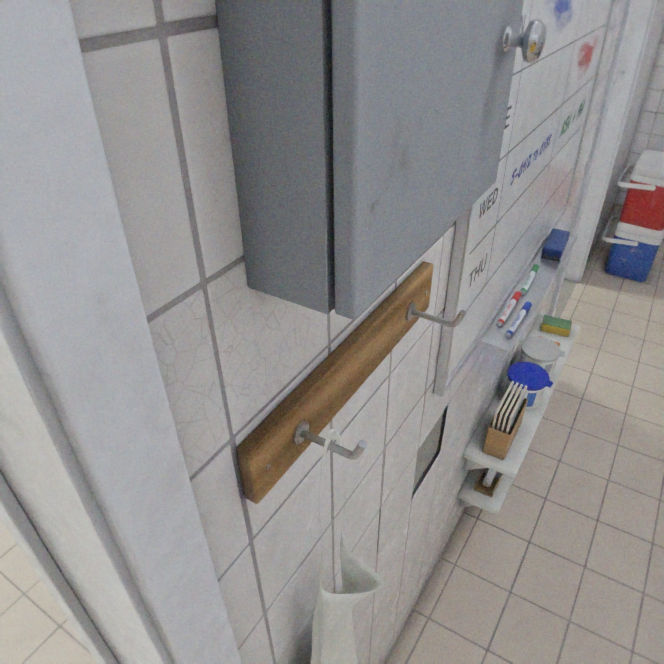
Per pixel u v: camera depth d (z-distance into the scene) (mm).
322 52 271
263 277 383
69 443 296
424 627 1586
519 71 782
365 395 681
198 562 427
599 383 2455
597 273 3265
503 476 1703
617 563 1735
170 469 359
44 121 214
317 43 269
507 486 1672
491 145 505
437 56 342
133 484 331
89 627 542
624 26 1648
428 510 1309
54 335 251
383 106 302
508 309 1168
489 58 427
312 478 617
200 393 389
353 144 290
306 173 316
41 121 213
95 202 248
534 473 2046
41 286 237
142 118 274
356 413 674
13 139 206
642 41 2397
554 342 1725
